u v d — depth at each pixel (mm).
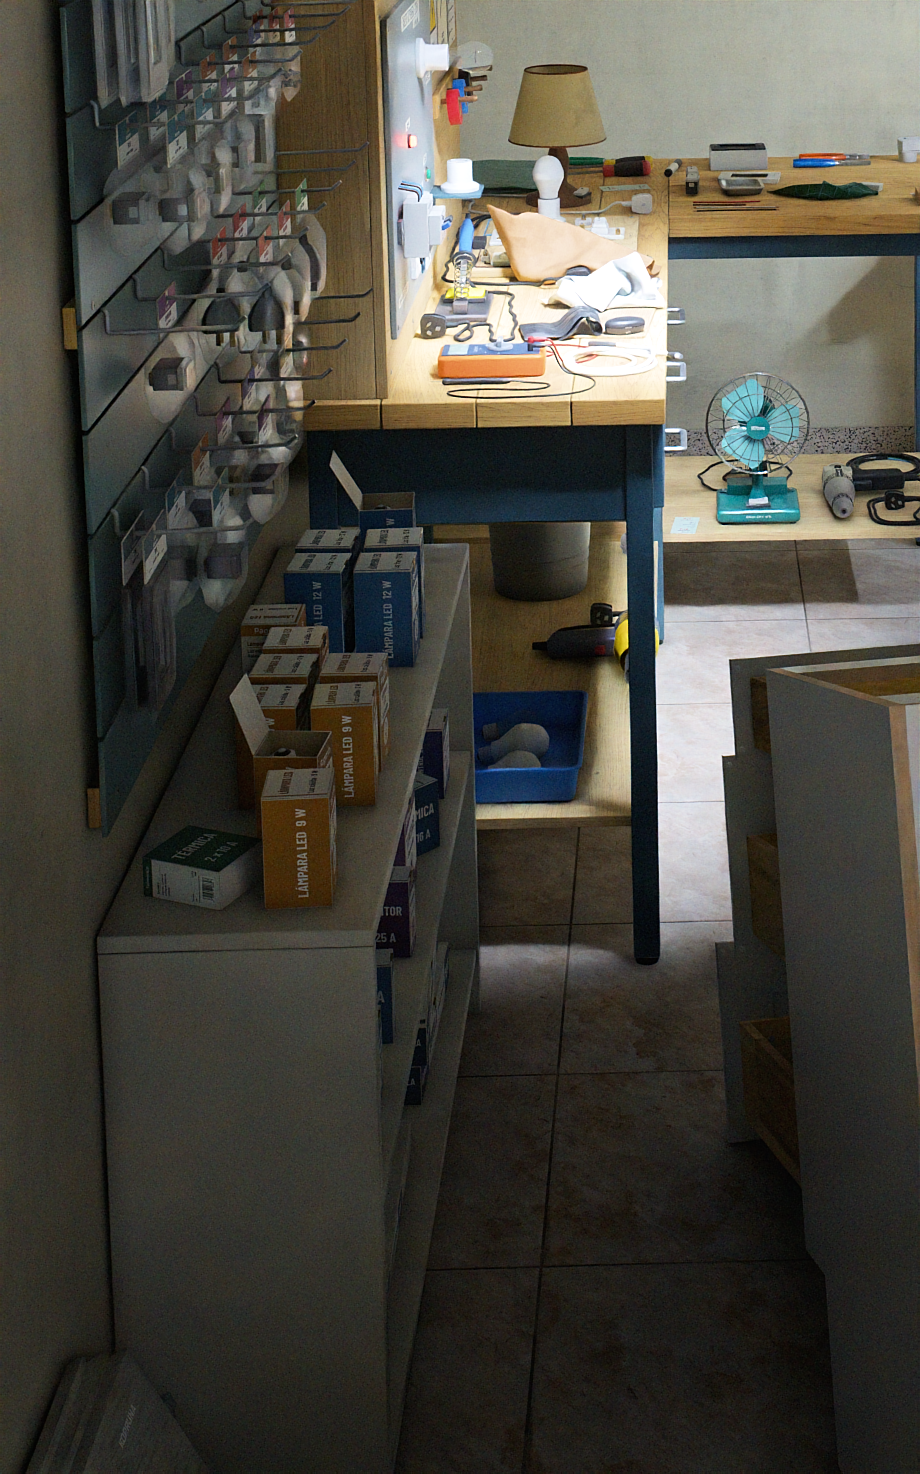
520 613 4669
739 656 5041
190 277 2880
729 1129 3344
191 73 2730
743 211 4989
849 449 6367
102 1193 2497
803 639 5128
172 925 2479
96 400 2415
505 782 3852
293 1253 2517
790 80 6218
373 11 3576
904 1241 2409
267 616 2986
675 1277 3072
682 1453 2770
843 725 2571
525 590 4725
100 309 2440
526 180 5307
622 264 4199
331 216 3622
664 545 5707
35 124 2280
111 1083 2484
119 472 2508
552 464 3694
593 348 3885
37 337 2277
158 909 2512
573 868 4137
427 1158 3148
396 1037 2849
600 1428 2811
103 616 2433
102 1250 2496
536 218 4374
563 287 4158
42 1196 2270
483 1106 3445
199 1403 2540
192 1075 2485
